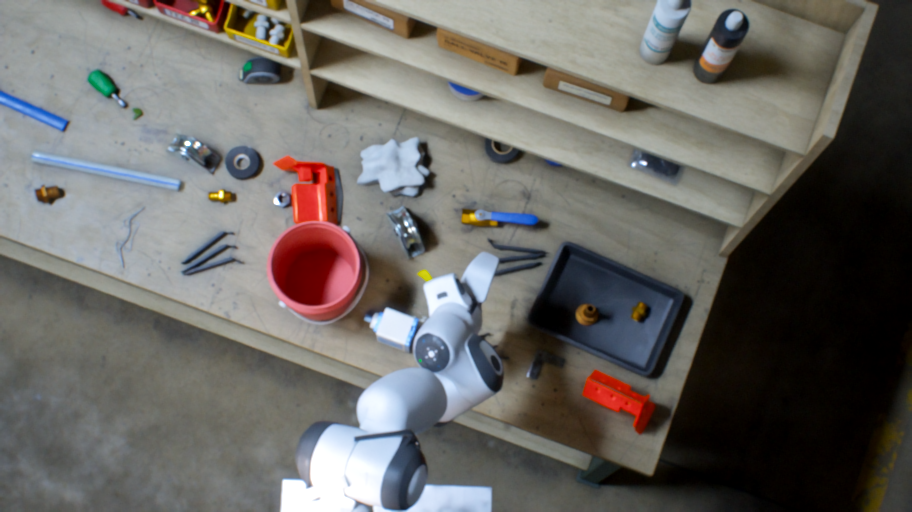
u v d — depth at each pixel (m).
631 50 2.654
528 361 3.332
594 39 2.655
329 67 3.172
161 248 3.351
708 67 2.573
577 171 3.417
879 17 4.468
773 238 4.331
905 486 4.210
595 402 3.320
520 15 2.659
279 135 3.409
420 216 3.385
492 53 2.841
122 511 4.125
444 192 3.397
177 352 4.212
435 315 2.970
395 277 3.357
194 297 3.333
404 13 2.664
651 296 3.365
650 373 3.301
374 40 2.914
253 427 4.180
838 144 4.390
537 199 3.401
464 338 2.947
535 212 3.396
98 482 4.138
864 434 4.234
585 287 3.364
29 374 4.187
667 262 3.384
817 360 4.269
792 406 4.242
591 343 3.341
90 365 4.197
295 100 3.426
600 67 2.646
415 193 3.378
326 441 2.636
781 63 2.658
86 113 3.404
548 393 3.320
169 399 4.187
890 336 4.289
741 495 4.190
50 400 4.175
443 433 4.195
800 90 2.650
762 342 4.273
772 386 4.250
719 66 2.557
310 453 2.636
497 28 2.653
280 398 4.198
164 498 4.136
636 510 4.173
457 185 3.401
